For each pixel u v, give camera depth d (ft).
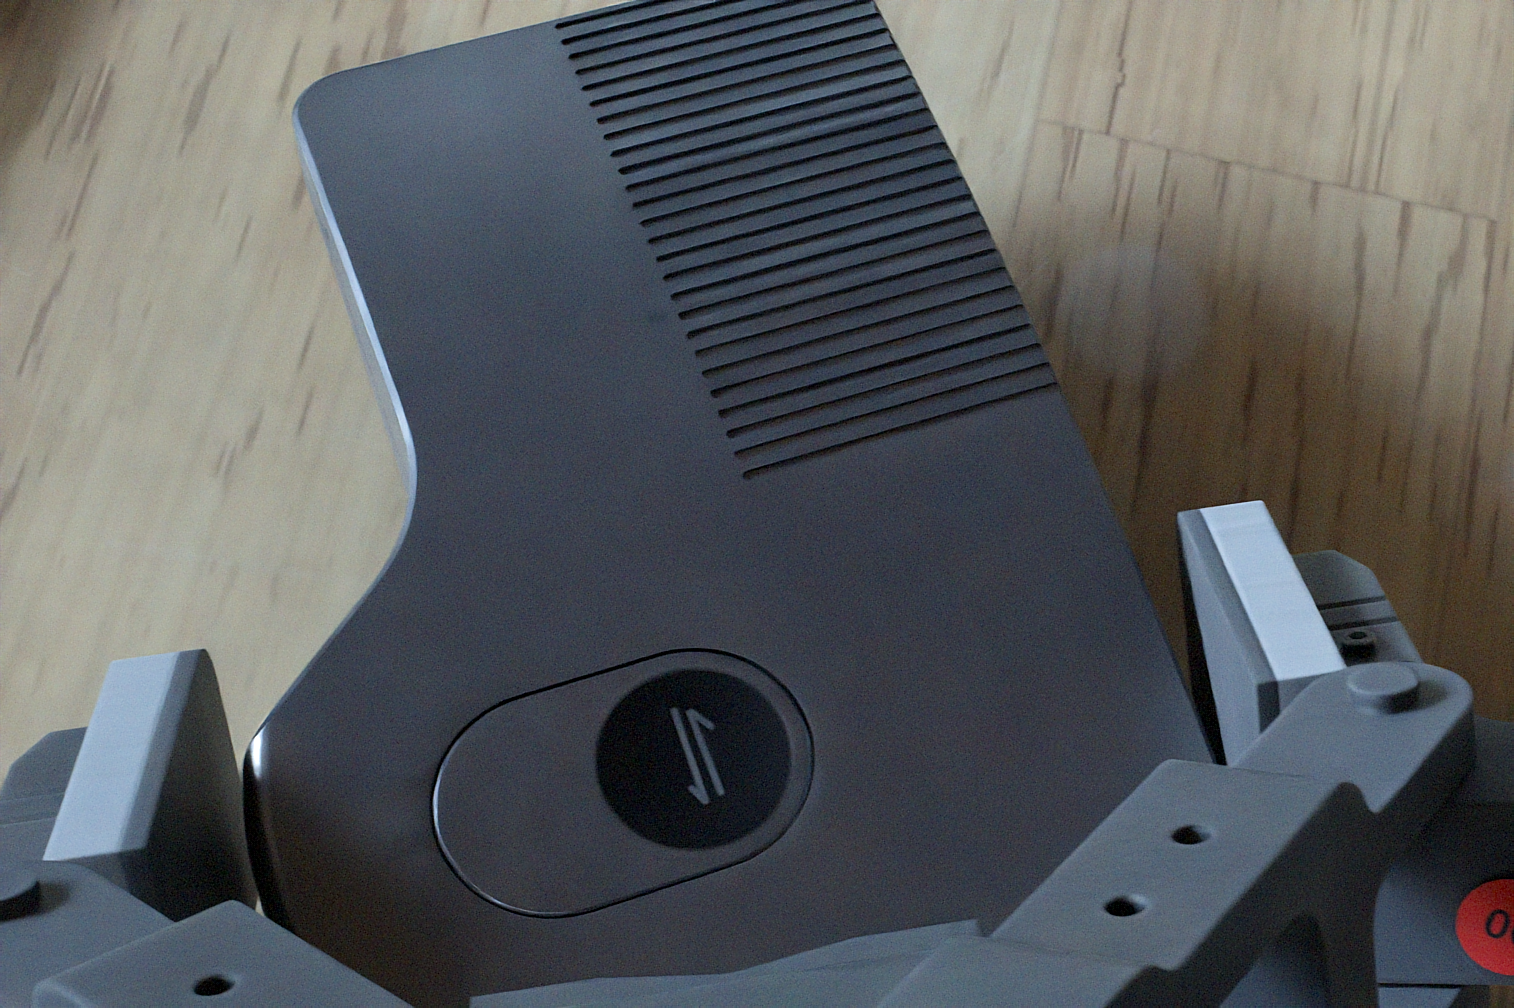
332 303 0.959
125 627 0.911
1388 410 1.003
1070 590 0.841
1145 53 1.038
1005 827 0.814
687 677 0.815
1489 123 1.049
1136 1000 0.585
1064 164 1.018
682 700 0.813
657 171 0.890
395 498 0.939
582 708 0.807
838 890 0.801
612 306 0.863
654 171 0.890
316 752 0.792
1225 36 1.046
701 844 0.799
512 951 0.781
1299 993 0.673
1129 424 0.987
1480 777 0.734
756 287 0.871
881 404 0.857
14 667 0.902
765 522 0.836
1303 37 1.050
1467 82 1.054
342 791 0.789
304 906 0.777
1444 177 1.039
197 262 0.957
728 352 0.859
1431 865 0.731
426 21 1.001
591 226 0.877
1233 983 0.624
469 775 0.796
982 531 0.844
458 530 0.824
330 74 0.907
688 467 0.841
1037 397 0.865
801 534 0.836
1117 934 0.614
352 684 0.801
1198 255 1.013
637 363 0.854
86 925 0.683
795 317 0.867
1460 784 0.731
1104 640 0.837
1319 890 0.659
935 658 0.827
